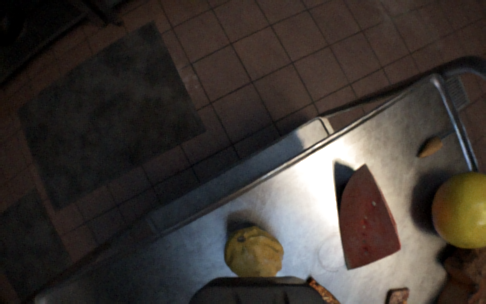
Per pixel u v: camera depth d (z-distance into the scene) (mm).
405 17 1181
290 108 1181
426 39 1185
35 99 1159
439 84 342
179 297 344
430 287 350
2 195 1168
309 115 1184
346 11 1177
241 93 1178
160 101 1167
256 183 340
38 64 1159
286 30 1175
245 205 343
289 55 1177
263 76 1179
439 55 1188
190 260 343
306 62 1179
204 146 1180
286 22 1174
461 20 1187
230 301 83
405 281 349
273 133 1183
